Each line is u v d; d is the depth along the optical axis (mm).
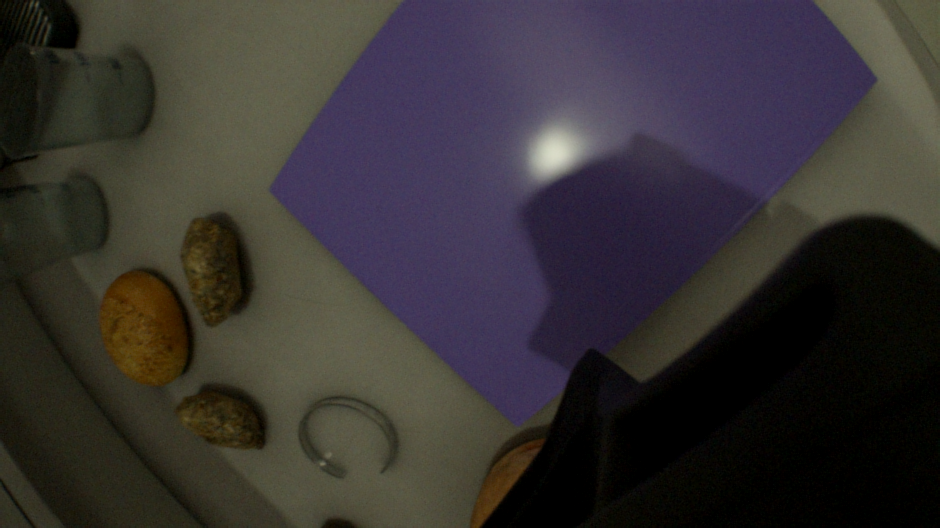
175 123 240
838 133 168
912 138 158
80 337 313
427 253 214
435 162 203
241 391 277
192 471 315
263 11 212
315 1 205
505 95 189
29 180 288
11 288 318
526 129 191
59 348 327
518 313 212
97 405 330
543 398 220
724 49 164
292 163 218
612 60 176
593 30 174
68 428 295
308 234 237
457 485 257
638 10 168
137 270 275
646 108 178
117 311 245
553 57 181
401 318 225
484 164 198
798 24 153
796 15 152
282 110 223
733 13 159
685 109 174
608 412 51
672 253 190
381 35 193
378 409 255
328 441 270
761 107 166
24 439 258
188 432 303
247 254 249
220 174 241
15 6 228
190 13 221
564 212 196
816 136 163
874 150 165
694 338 206
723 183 178
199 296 222
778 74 161
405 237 214
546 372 216
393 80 197
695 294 201
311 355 256
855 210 174
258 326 260
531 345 214
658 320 208
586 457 87
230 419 252
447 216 208
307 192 220
